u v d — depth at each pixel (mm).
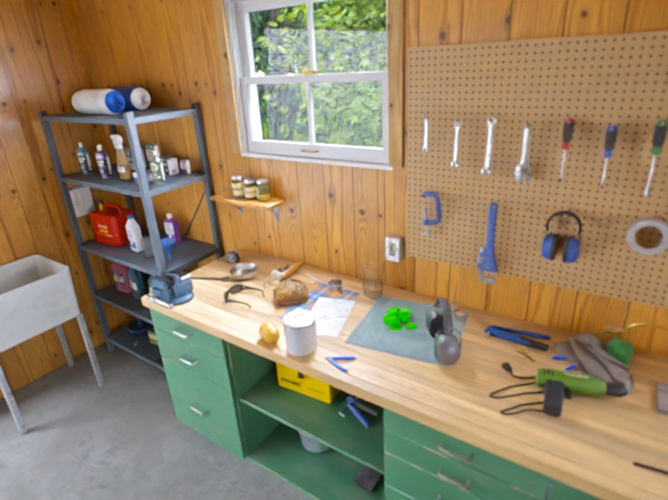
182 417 2483
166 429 2587
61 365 3213
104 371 3122
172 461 2372
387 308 1991
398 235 2057
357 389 1536
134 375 3064
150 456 2410
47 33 2773
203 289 2264
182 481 2253
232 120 2388
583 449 1238
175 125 2698
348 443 1825
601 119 1428
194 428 2443
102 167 2672
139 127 2917
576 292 1687
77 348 3292
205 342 2051
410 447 1515
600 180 1489
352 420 1941
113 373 3096
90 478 2298
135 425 2629
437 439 1431
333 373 1603
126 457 2412
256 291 2213
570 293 1701
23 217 2843
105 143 3201
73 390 2951
